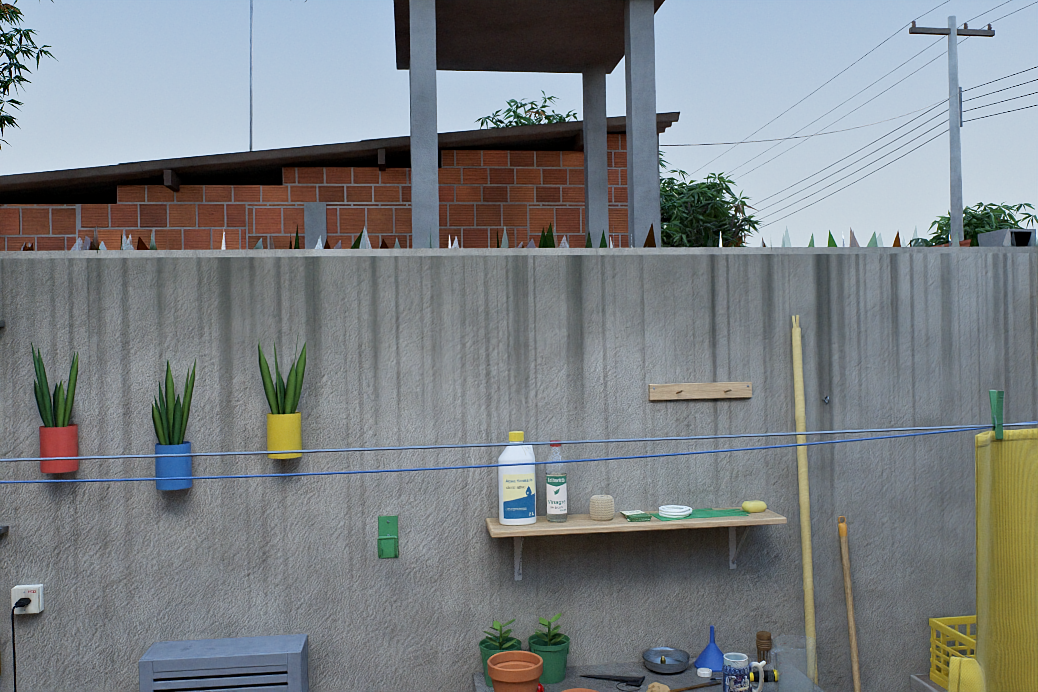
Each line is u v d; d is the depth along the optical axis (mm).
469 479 2741
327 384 2687
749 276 2859
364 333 2702
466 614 2738
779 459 2870
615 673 2707
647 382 2815
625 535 2803
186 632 2631
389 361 2711
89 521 2597
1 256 2583
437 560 2727
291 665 2510
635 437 2809
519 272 2764
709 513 2739
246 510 2655
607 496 2683
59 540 2586
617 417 2802
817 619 2885
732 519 2651
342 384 2693
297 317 2676
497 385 2753
